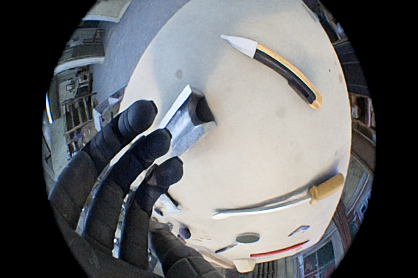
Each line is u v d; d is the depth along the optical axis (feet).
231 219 0.664
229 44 0.299
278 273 2.271
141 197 0.196
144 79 0.460
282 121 0.346
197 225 0.859
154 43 0.361
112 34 2.664
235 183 0.526
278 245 0.711
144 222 0.166
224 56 0.325
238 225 0.677
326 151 0.287
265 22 0.203
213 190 0.592
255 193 0.513
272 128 0.372
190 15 0.266
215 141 0.473
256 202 0.535
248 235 0.682
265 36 0.237
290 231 0.567
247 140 0.425
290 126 0.340
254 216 0.588
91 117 5.606
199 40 0.319
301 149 0.349
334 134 0.237
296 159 0.373
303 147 0.342
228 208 0.621
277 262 3.068
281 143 0.378
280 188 0.453
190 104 0.362
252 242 0.726
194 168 0.571
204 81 0.388
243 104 0.378
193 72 0.384
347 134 0.174
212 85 0.385
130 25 2.356
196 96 0.367
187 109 0.360
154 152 0.191
